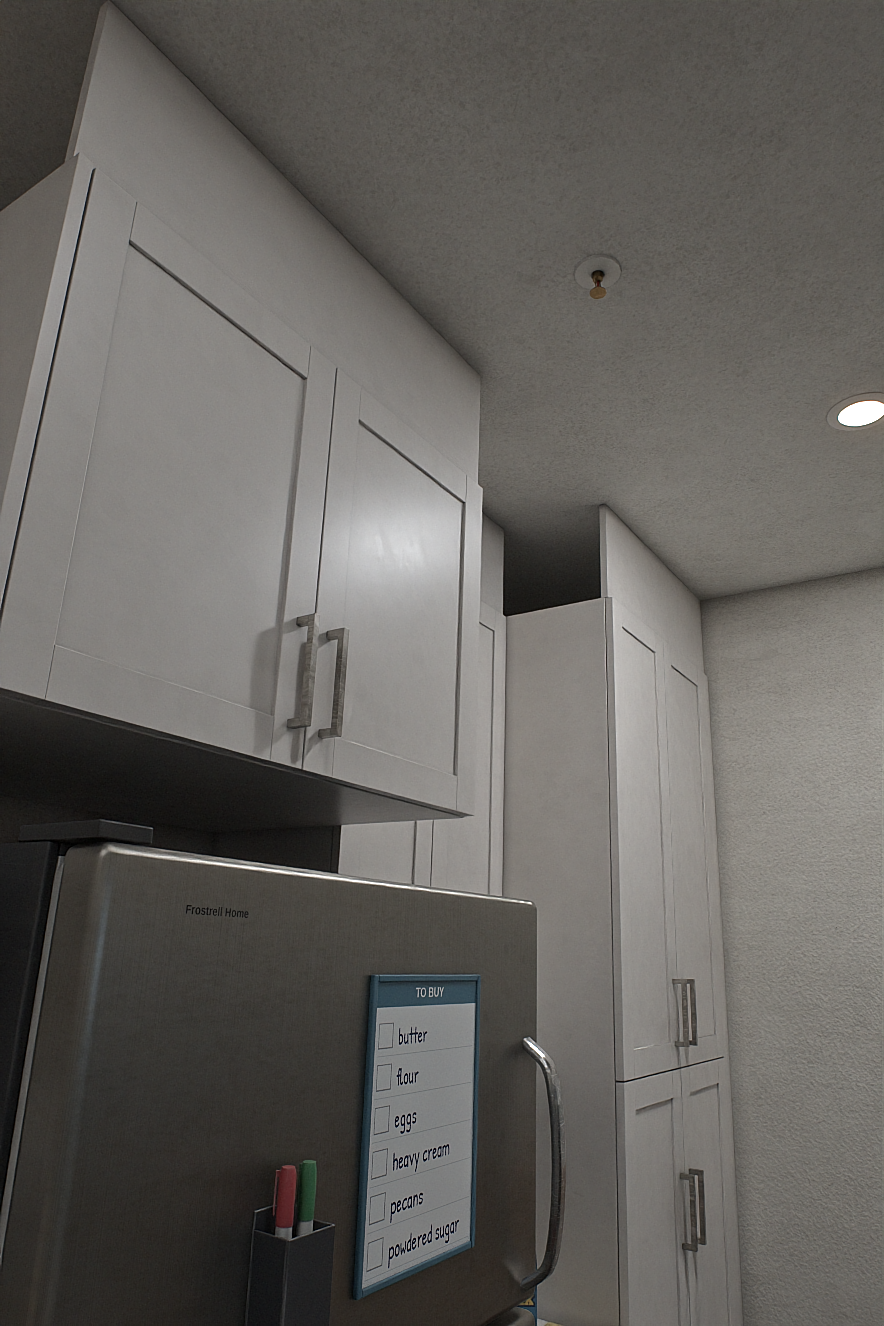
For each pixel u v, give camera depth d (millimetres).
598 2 1044
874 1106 2157
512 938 1226
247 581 1108
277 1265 755
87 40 1110
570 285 1495
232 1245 760
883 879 2285
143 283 1033
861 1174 2133
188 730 988
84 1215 652
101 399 959
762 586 2666
